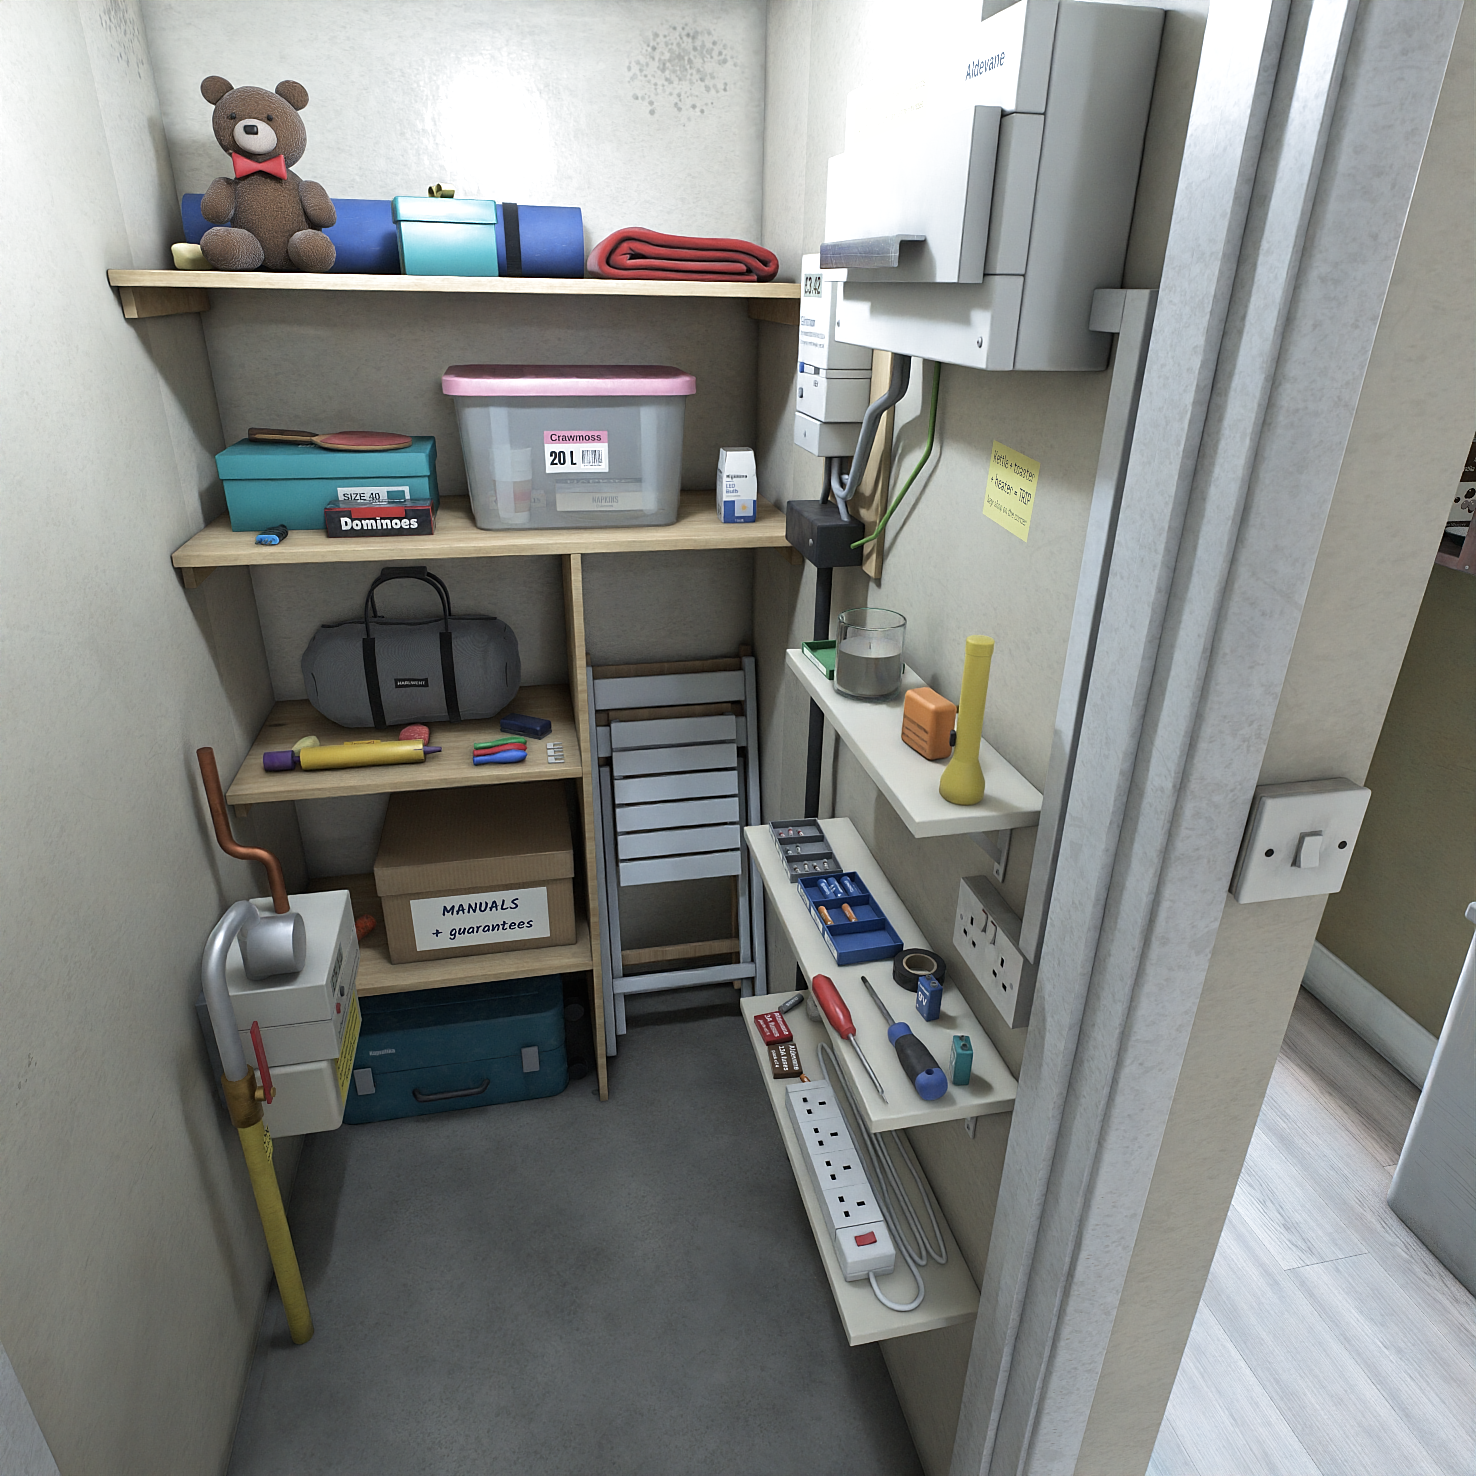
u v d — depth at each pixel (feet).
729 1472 4.677
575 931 6.397
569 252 5.404
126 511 4.296
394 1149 6.371
